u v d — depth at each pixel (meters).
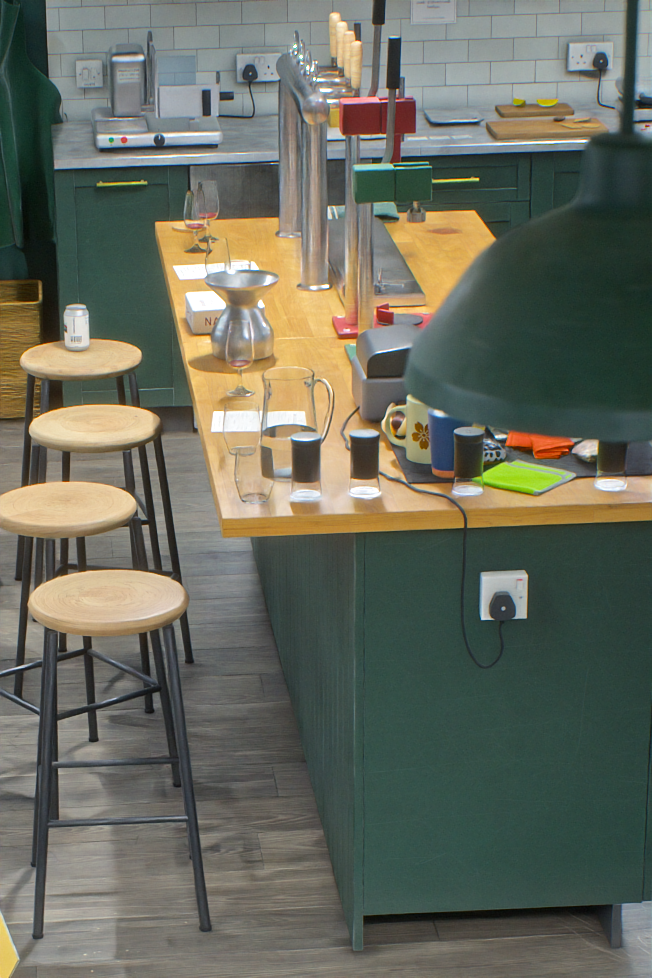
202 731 6.674
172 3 9.020
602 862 5.489
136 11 9.026
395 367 5.653
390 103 5.988
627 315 1.802
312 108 6.596
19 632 6.835
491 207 8.712
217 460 5.501
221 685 6.947
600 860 5.487
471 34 9.098
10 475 8.631
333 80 6.975
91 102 9.136
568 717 5.363
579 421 1.798
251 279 6.240
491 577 5.196
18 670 6.408
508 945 5.593
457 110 9.052
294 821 6.178
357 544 5.206
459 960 5.539
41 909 5.662
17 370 9.128
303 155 6.662
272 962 5.555
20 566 7.701
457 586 5.247
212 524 8.126
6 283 9.326
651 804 5.446
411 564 5.226
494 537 5.211
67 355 7.332
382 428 5.569
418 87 9.159
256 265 7.041
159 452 6.837
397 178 5.989
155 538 7.395
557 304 1.818
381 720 5.349
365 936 5.648
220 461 5.494
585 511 5.187
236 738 6.628
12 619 7.433
